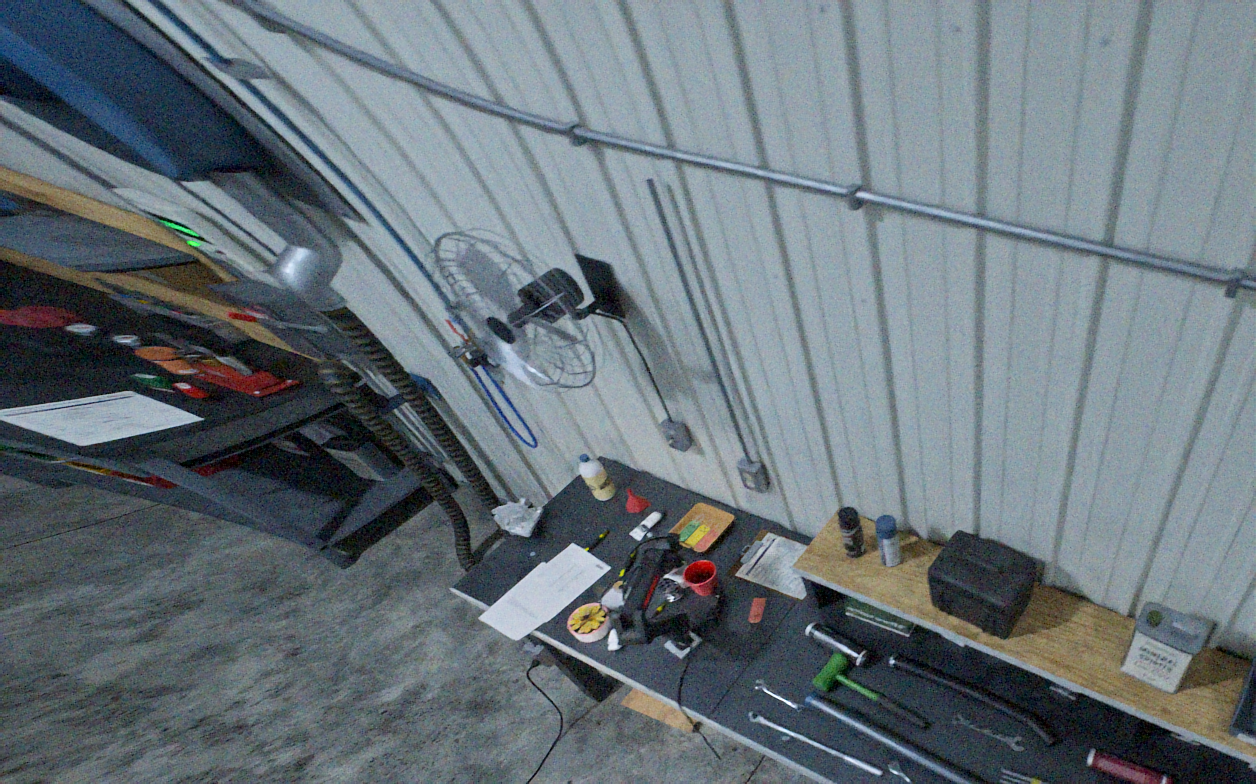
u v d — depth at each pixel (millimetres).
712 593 2537
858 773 2115
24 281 3806
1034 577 2062
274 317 3105
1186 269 1254
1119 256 1291
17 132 2859
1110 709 2232
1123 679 2008
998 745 2163
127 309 3739
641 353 2258
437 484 3466
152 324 3682
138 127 2220
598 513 2787
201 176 2336
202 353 3570
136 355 3535
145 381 3348
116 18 2183
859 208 1478
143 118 2213
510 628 2453
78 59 2164
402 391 2825
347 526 3820
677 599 2506
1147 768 2069
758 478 2461
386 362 2729
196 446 3360
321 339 3217
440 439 3028
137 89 2203
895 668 2334
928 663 2343
